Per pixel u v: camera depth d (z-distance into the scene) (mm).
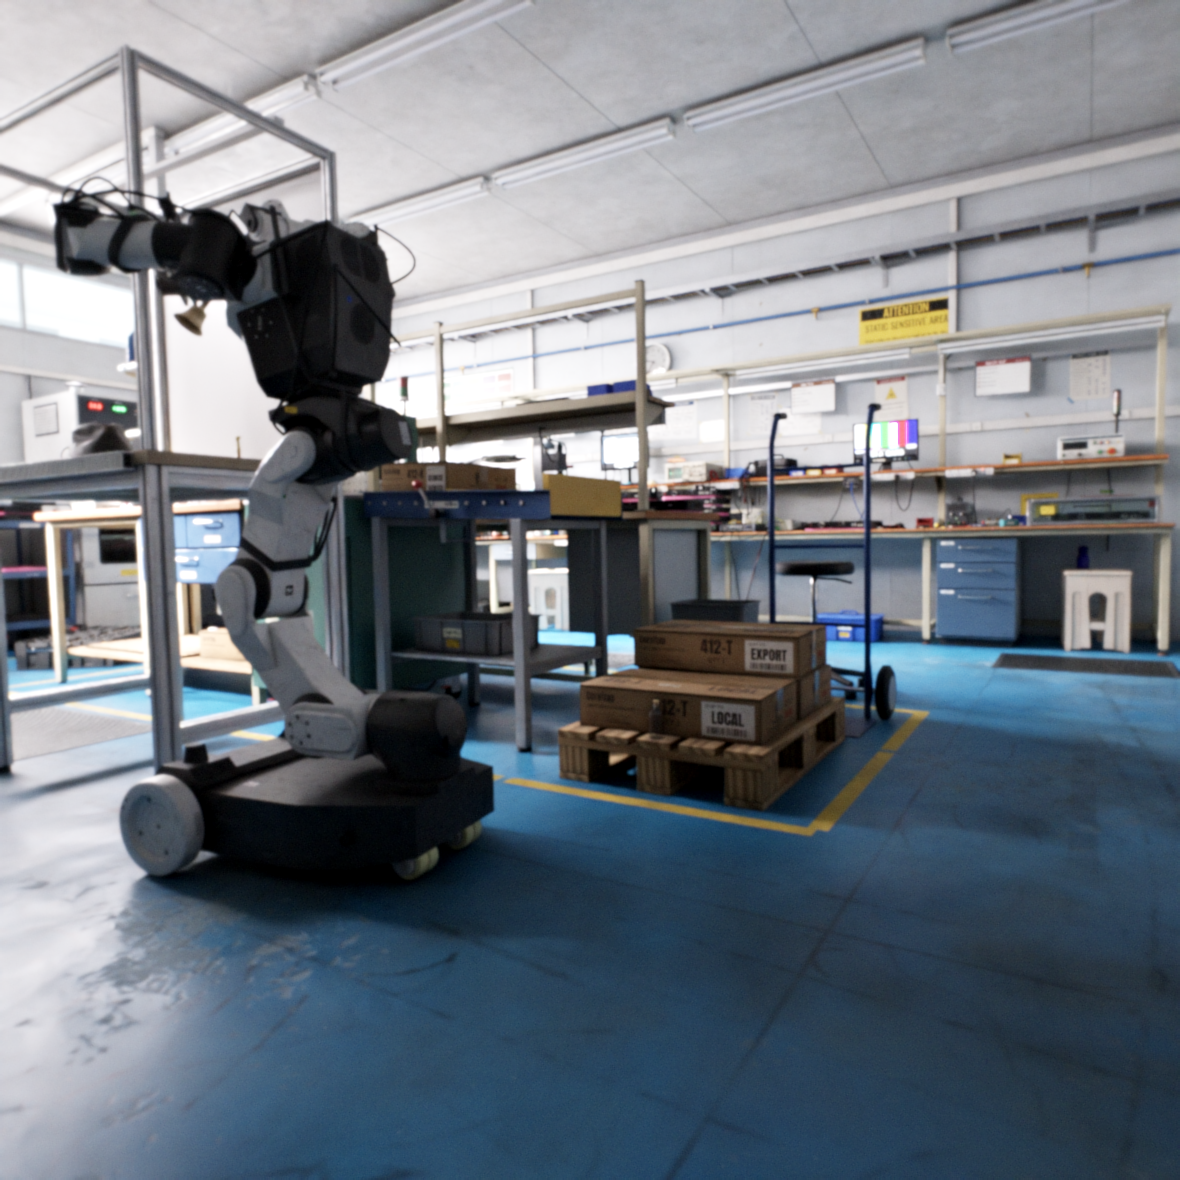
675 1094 988
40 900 1569
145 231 1548
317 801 1603
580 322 6820
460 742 1696
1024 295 5124
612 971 1272
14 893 1603
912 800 2056
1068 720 2886
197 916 1488
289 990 1235
